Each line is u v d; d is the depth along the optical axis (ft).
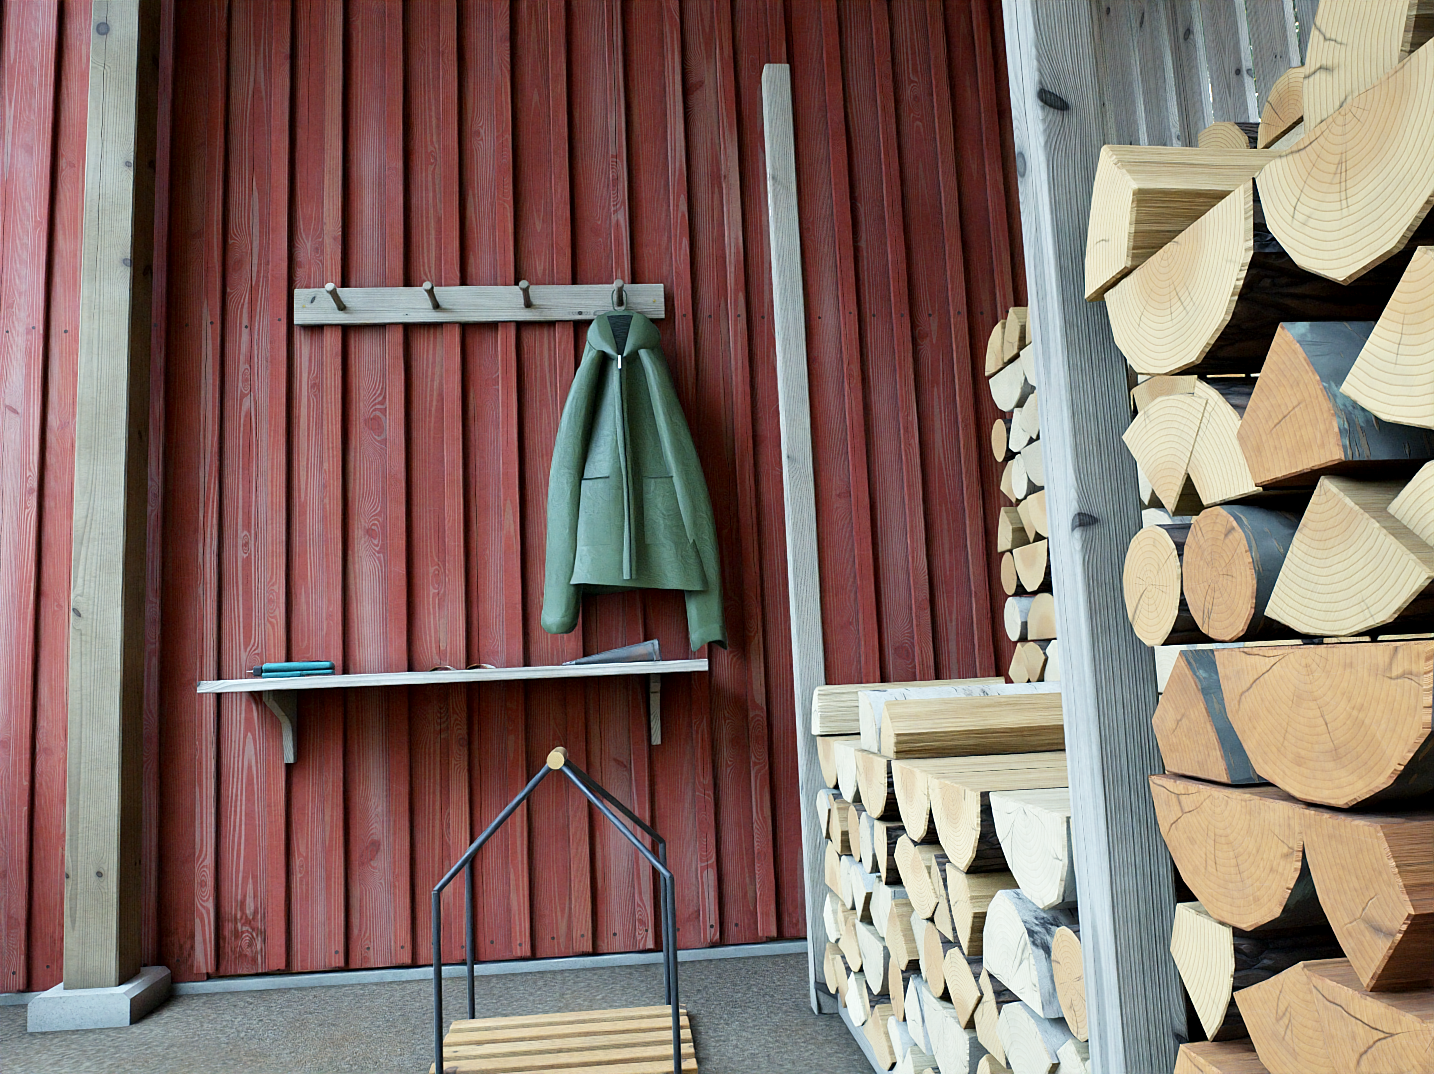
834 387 7.794
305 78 7.718
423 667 7.275
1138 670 2.314
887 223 7.947
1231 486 1.888
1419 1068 1.412
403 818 7.092
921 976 4.157
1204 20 6.419
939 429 7.829
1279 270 1.776
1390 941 1.454
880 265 7.946
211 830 6.970
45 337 7.290
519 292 7.585
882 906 4.584
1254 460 1.742
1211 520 1.907
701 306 7.778
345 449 7.410
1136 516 2.357
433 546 7.383
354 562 7.320
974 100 8.188
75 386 7.293
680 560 7.129
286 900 6.970
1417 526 1.448
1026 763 3.966
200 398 7.362
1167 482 2.107
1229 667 1.861
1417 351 1.365
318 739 7.152
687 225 7.794
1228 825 1.892
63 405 7.269
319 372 7.461
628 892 7.214
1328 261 1.555
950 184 8.028
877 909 4.752
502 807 7.208
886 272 7.944
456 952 7.017
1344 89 1.541
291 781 7.102
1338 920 1.564
